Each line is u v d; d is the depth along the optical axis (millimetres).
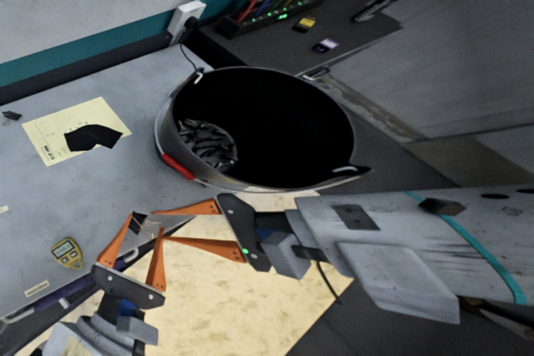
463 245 115
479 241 112
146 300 254
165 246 543
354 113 1586
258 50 606
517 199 114
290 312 486
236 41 621
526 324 118
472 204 122
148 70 638
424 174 1388
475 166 1238
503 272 106
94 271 267
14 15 357
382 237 136
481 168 1224
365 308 1091
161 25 562
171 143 351
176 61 653
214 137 515
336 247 147
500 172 1176
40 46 448
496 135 1112
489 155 1171
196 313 485
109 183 494
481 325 1061
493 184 1224
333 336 1045
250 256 217
